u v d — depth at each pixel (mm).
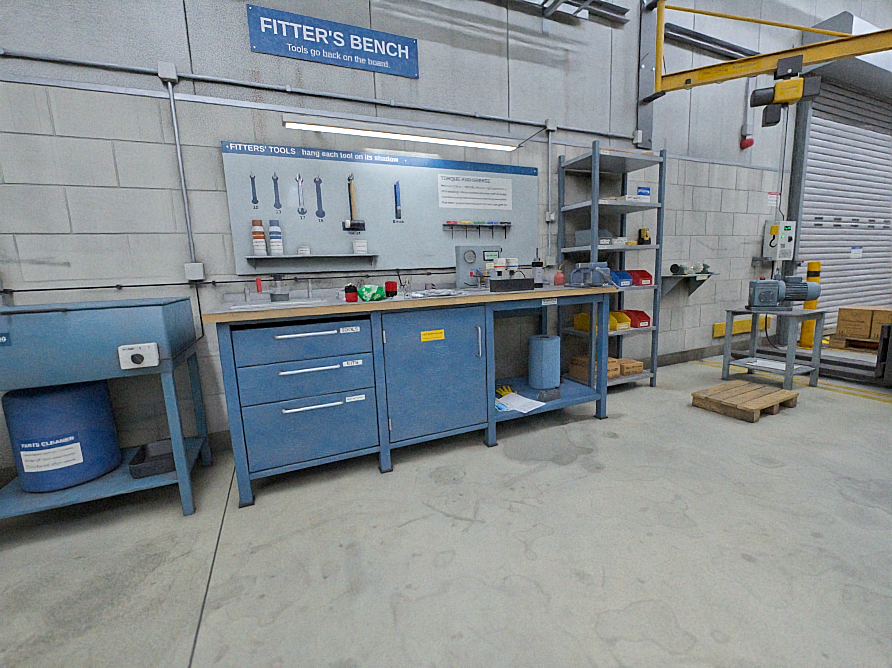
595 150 2688
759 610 1131
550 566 1337
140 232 2053
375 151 2491
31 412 1540
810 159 4405
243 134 2186
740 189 4029
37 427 1553
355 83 2389
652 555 1368
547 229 3108
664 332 3831
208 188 2152
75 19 1842
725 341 3317
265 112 2215
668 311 3815
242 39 2125
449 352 2086
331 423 1876
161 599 1255
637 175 3423
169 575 1357
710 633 1068
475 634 1096
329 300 2080
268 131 2234
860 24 3809
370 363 1917
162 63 1960
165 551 1480
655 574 1283
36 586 1323
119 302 1645
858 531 1438
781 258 4226
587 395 2574
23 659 1061
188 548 1493
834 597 1162
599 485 1821
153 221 2070
